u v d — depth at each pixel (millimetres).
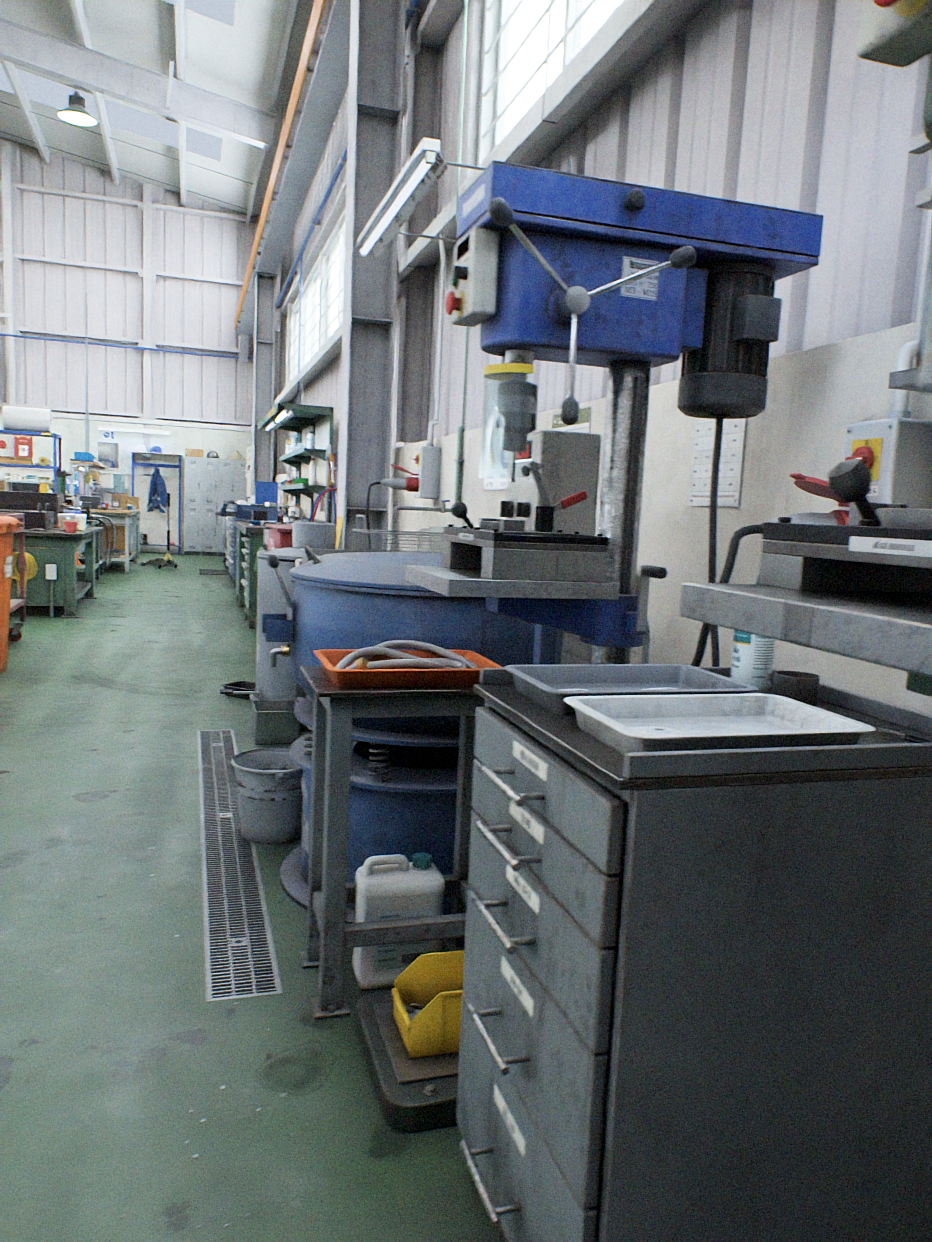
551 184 1521
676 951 970
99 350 16612
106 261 16456
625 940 951
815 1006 1036
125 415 16770
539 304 1570
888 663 556
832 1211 1083
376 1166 1501
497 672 1392
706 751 953
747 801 972
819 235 1681
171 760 3736
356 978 2088
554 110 2950
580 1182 1006
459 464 4040
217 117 11917
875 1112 1083
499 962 1270
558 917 1071
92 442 16602
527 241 1461
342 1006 1955
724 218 1621
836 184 1968
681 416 2251
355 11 4924
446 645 2241
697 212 1604
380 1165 1504
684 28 2598
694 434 2184
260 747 3996
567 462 1946
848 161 1939
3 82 13446
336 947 1922
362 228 5111
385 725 2348
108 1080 1689
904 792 1032
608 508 1716
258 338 12421
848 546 700
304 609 2393
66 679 5240
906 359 1487
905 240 1789
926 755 1035
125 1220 1369
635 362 1673
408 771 2436
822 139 2059
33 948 2158
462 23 4709
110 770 3563
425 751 3015
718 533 2089
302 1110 1630
